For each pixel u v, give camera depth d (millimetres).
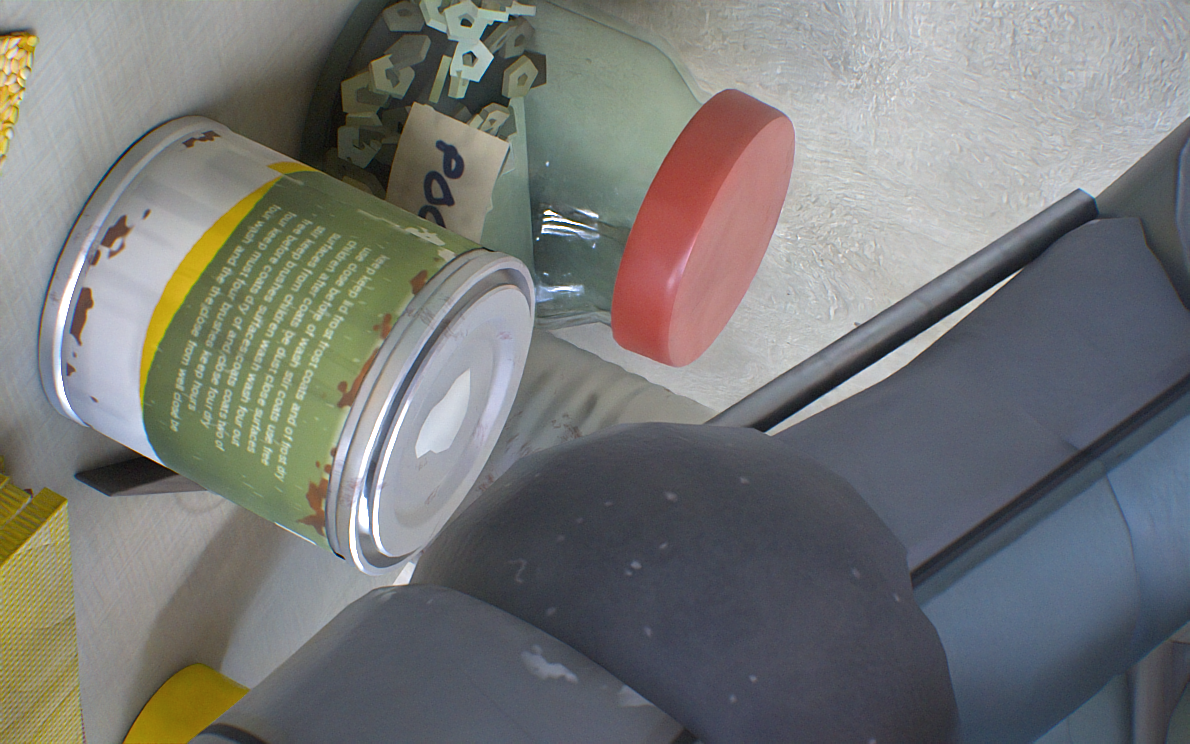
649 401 622
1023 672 109
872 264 645
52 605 471
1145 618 115
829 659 101
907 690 103
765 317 693
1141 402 114
